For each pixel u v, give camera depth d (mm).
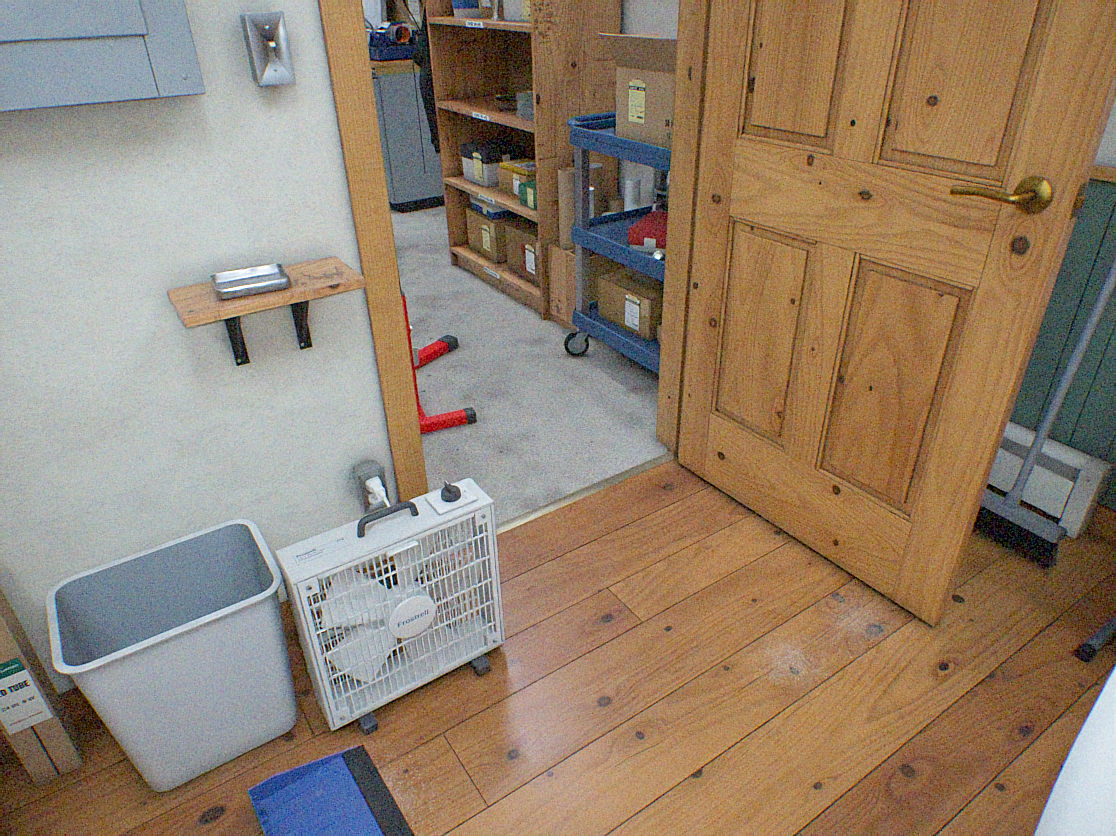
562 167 3027
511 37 3532
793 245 1720
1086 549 1957
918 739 1486
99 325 1265
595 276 3024
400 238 4351
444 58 3456
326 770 1445
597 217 2793
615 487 2225
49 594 1323
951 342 1485
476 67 3559
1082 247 1820
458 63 3502
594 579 1891
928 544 1662
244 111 1254
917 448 1615
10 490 1294
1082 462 1930
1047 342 1955
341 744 1498
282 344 1458
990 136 1301
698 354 2080
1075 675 1612
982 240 1362
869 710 1545
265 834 1294
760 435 1992
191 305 1227
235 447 1491
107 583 1391
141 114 1175
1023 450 2103
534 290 3334
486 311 3394
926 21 1326
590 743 1493
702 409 2139
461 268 3893
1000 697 1567
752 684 1607
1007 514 1928
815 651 1681
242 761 1469
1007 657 1657
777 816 1356
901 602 1775
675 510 2127
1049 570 1891
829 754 1461
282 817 1366
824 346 1723
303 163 1341
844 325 1665
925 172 1412
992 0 1233
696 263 1974
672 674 1633
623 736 1503
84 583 1368
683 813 1364
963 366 1466
